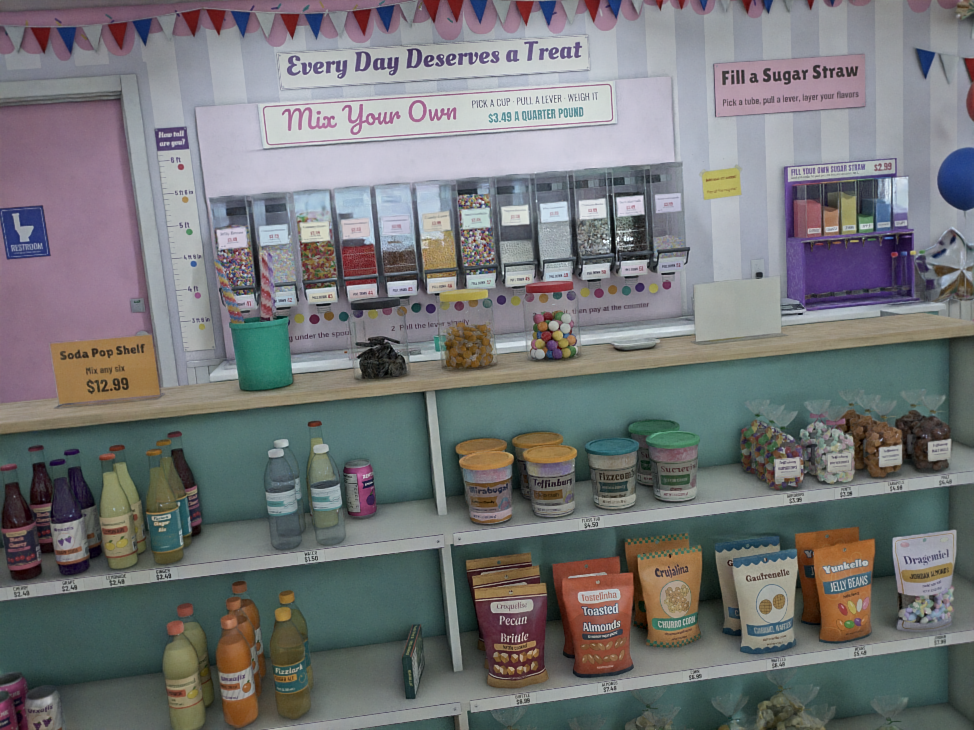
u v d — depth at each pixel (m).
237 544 2.010
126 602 2.170
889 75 4.897
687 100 4.780
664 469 2.038
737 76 4.786
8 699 1.885
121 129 4.521
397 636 2.269
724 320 2.264
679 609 2.113
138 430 2.112
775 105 4.835
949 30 4.901
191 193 4.532
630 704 2.378
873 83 4.893
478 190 4.683
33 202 4.521
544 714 2.352
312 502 1.952
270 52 4.485
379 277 4.686
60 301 4.609
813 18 4.798
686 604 2.118
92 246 4.588
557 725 2.361
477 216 4.434
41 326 4.616
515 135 4.664
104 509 1.890
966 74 4.950
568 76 4.684
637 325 4.711
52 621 2.155
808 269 4.945
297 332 4.677
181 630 1.904
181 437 2.127
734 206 4.899
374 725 1.942
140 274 4.638
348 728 1.935
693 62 4.754
